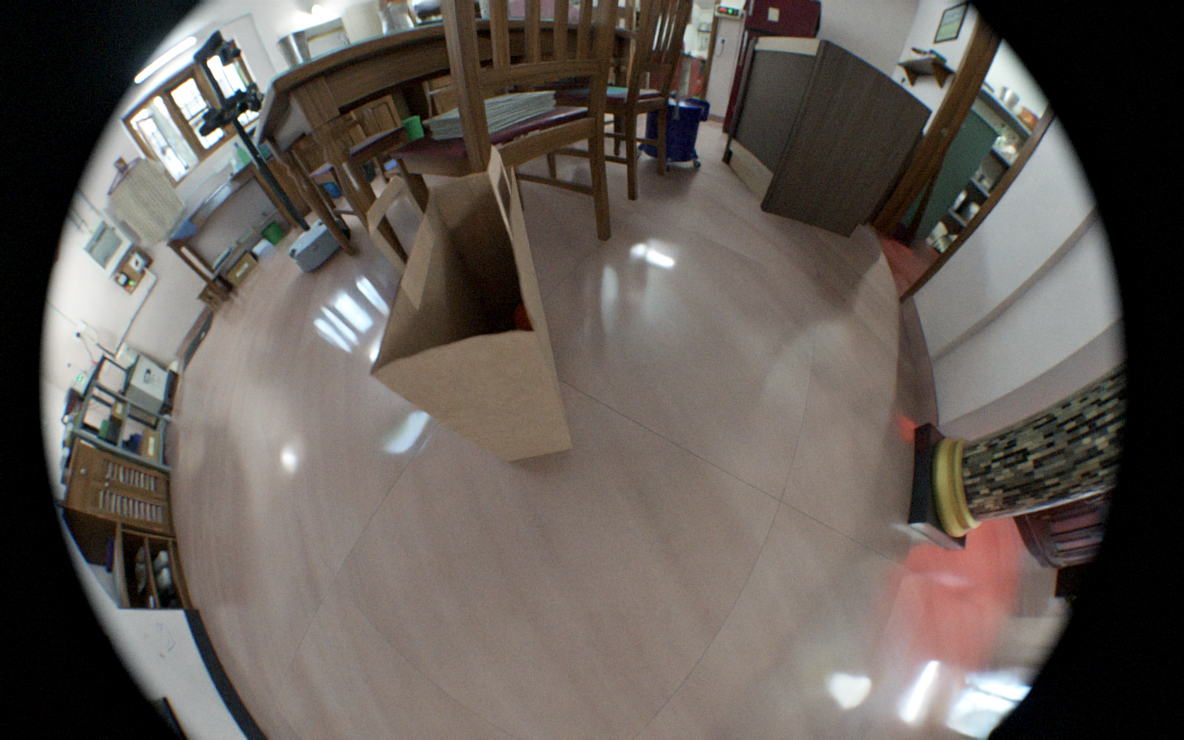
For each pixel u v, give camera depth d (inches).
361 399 25.44
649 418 23.71
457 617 16.14
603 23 11.09
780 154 31.89
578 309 29.52
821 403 23.39
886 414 22.03
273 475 20.82
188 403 26.41
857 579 14.65
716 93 71.62
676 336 27.55
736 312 28.97
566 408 24.41
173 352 32.24
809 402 23.54
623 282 31.27
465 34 6.90
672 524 19.56
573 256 33.78
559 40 10.90
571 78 39.48
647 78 103.52
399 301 9.35
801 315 28.85
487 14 13.47
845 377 24.62
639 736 10.52
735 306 29.40
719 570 17.47
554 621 16.29
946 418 16.91
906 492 17.43
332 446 22.88
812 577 15.84
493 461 22.38
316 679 9.98
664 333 27.75
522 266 11.96
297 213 33.68
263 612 12.25
